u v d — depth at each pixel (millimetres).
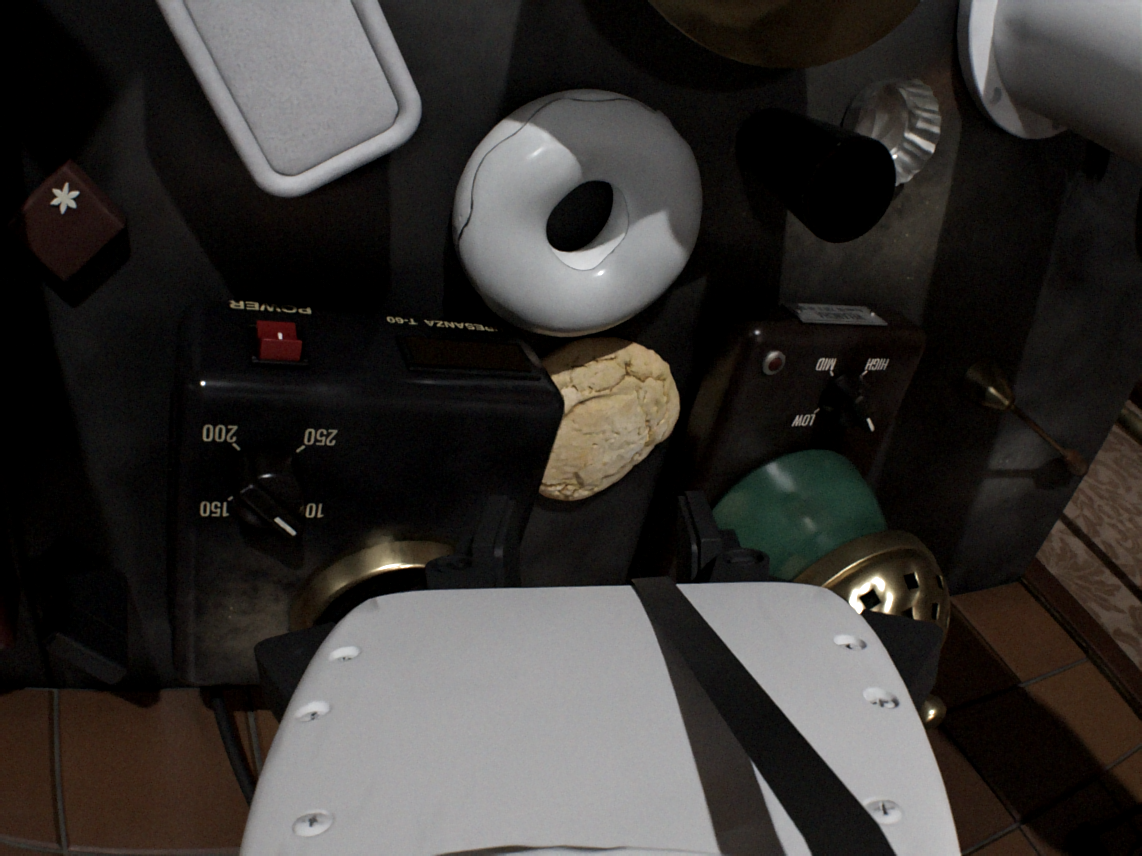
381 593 308
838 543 364
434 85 283
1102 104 298
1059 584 712
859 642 137
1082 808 454
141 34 235
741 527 387
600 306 322
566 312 318
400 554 297
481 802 93
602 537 443
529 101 300
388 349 290
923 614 341
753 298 390
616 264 320
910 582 393
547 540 430
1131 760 500
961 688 540
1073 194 436
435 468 293
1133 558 816
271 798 98
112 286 278
